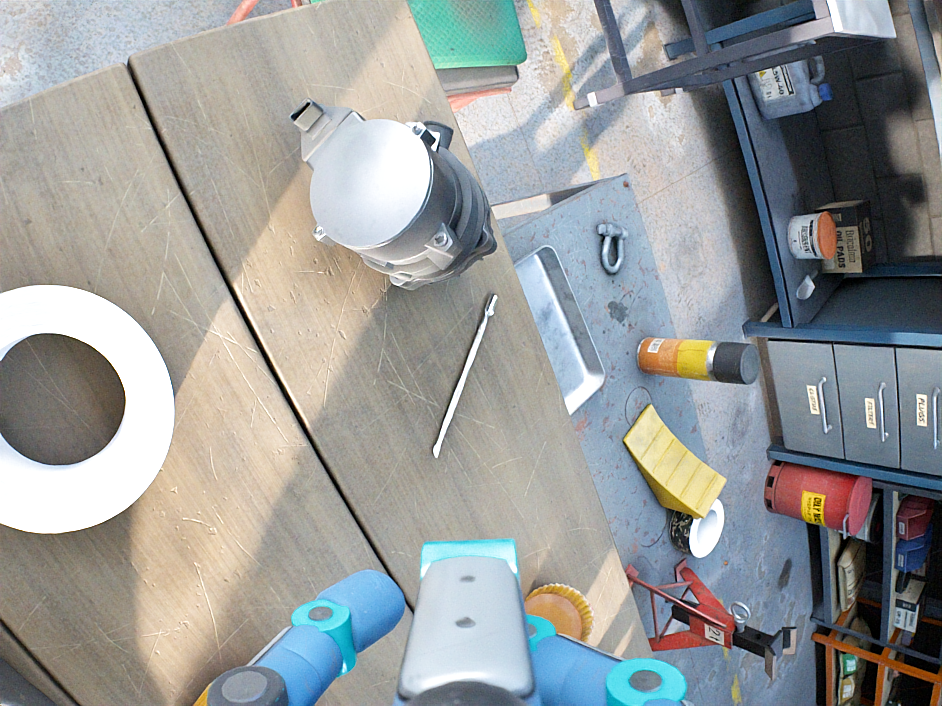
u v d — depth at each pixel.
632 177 1.708
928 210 1.879
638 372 0.970
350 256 0.370
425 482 0.413
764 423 2.289
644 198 1.745
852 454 1.989
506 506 0.457
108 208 0.284
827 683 3.011
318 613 0.120
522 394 0.459
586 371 0.889
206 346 0.321
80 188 0.274
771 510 2.353
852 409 1.907
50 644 0.270
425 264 0.314
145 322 0.300
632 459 0.977
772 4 1.939
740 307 2.111
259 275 0.337
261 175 0.332
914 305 1.833
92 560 0.286
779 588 2.564
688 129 1.872
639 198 1.731
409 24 0.380
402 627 0.408
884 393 1.773
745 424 2.191
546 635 0.111
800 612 2.785
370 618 0.125
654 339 0.955
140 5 0.915
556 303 0.846
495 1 0.804
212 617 0.328
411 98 0.386
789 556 2.590
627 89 1.384
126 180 0.288
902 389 1.709
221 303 0.325
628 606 0.561
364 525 0.387
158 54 0.289
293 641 0.109
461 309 0.421
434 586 0.074
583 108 1.554
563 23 1.518
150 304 0.301
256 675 0.096
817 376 1.970
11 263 0.256
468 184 0.309
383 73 0.372
